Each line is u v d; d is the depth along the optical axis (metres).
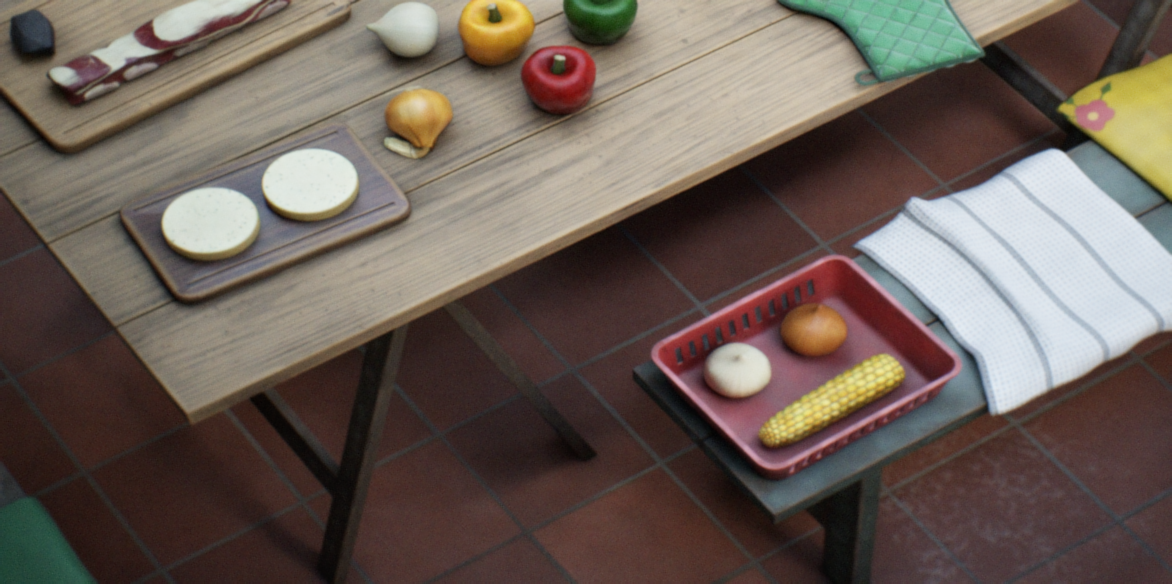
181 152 3.159
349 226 3.058
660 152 3.134
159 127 3.185
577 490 3.660
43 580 3.057
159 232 3.062
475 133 3.162
